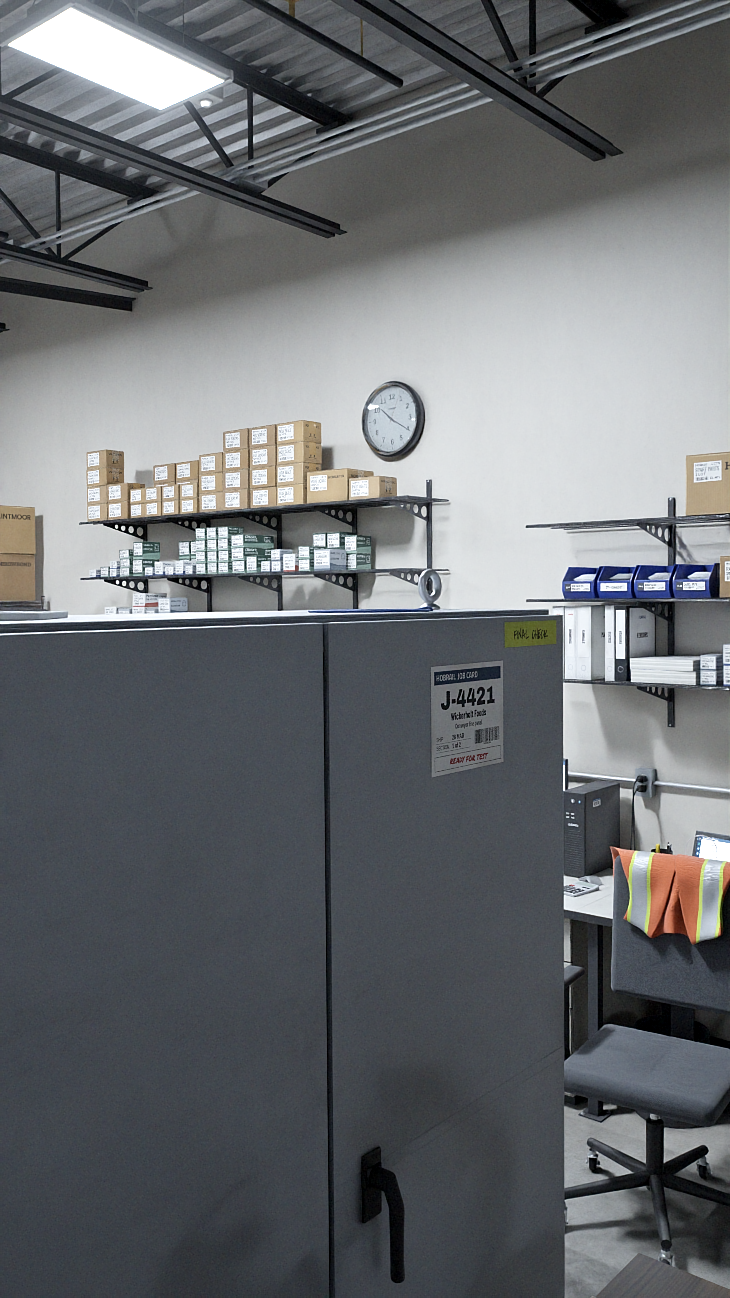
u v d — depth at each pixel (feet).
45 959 3.640
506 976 5.797
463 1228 5.529
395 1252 4.833
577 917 12.784
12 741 3.533
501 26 12.611
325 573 17.479
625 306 14.856
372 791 4.925
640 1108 10.099
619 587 13.917
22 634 3.556
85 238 22.355
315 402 18.497
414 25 11.255
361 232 17.743
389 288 17.416
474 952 5.565
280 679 4.465
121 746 3.863
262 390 19.284
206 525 20.217
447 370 16.754
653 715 14.788
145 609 19.970
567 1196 10.627
